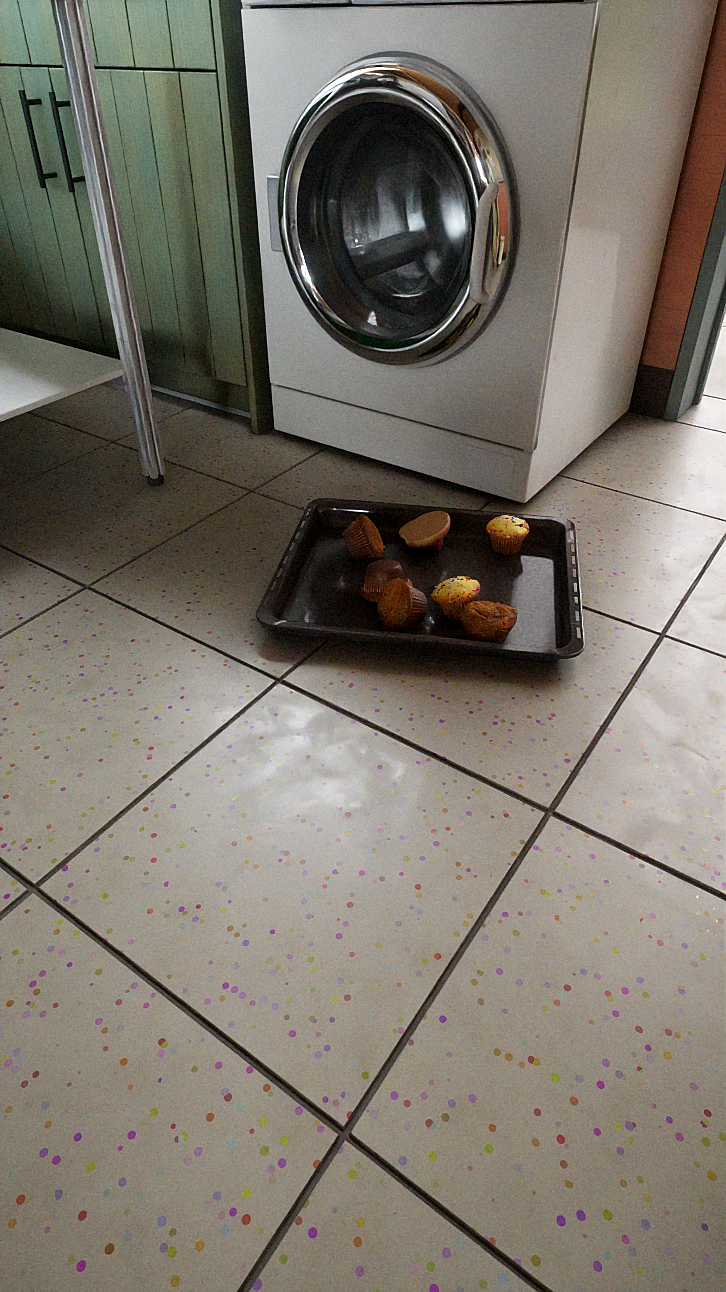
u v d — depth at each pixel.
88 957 0.744
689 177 1.498
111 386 1.424
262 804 0.890
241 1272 0.555
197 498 1.472
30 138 1.573
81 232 1.692
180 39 1.314
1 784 0.915
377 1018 0.697
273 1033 0.687
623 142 1.200
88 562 1.296
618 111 1.144
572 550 1.321
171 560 1.300
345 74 1.159
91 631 1.147
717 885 0.804
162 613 1.182
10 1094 0.648
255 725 0.992
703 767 0.932
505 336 1.270
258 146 1.351
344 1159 0.610
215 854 0.837
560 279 1.188
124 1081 0.656
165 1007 0.706
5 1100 0.645
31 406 1.260
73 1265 0.558
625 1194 0.591
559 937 0.759
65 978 0.728
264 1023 0.694
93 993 0.716
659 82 1.233
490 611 1.087
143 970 0.735
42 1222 0.579
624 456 1.611
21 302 1.940
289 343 1.536
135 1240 0.570
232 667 1.081
